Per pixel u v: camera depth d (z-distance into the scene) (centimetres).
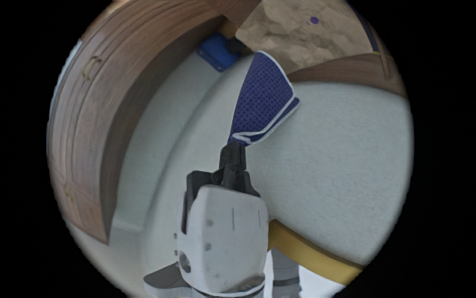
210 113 65.0
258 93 15.4
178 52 51.3
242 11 10.9
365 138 8.0
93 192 19.1
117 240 36.4
